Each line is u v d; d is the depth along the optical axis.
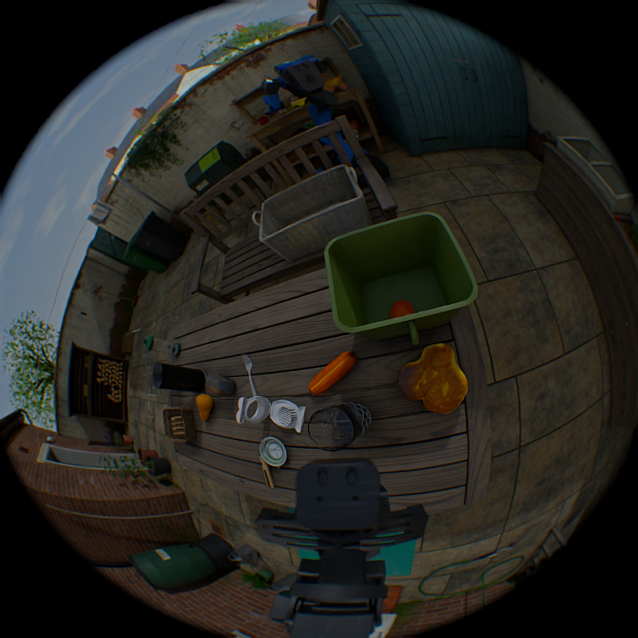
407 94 0.828
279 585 0.602
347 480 0.089
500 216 1.017
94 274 2.882
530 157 0.849
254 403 0.608
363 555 0.066
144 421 2.328
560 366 0.612
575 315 0.596
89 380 2.189
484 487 0.258
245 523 1.154
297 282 0.671
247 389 0.635
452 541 0.519
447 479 0.317
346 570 0.052
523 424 0.658
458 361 0.412
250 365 0.655
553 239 0.750
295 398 0.554
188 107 1.082
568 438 0.400
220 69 0.696
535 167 0.824
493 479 0.622
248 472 0.540
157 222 2.445
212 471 0.604
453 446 0.343
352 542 0.078
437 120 1.026
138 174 1.666
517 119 0.545
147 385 2.468
